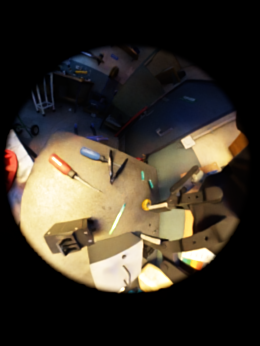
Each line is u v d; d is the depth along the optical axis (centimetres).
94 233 10.1
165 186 38.6
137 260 6.0
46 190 6.4
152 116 70.5
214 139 12.2
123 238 12.2
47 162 8.0
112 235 12.7
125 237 12.8
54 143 10.0
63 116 63.6
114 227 14.1
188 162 28.0
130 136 110.1
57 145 10.8
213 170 12.0
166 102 49.1
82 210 11.5
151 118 71.6
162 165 45.0
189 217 17.1
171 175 37.0
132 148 93.6
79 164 15.3
